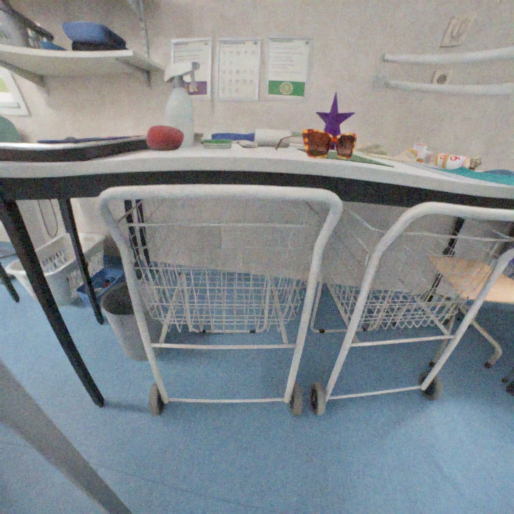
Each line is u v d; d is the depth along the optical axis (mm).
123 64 956
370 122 1112
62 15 1080
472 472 695
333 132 799
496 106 981
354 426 827
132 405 856
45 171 409
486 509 633
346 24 932
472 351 1139
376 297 1562
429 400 906
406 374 1030
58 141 464
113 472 651
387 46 945
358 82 1033
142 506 591
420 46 928
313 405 888
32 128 1376
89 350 1062
